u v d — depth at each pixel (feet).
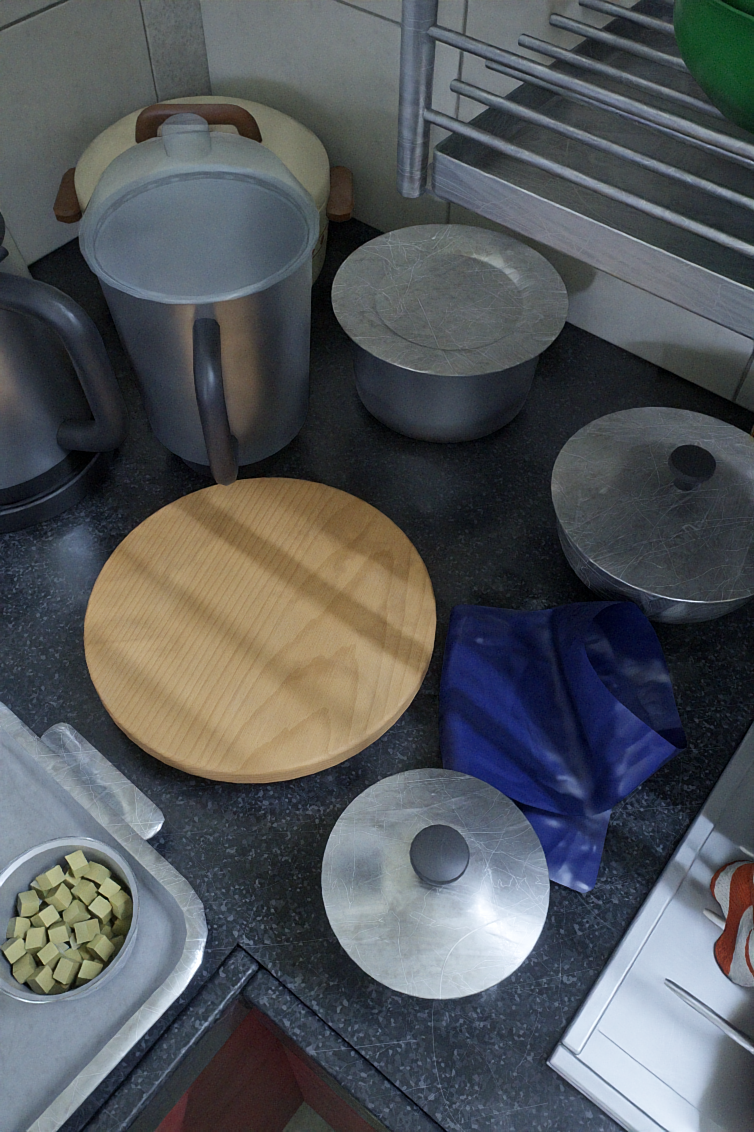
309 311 2.113
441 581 2.215
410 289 2.398
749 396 2.532
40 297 1.875
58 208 2.650
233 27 2.867
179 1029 1.640
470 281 2.420
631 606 1.995
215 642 1.956
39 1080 1.588
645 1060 1.611
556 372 2.649
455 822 1.625
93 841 1.693
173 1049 1.621
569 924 1.753
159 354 1.984
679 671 2.078
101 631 1.969
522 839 1.638
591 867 1.803
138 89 2.884
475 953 1.516
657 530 1.953
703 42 1.304
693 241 1.464
